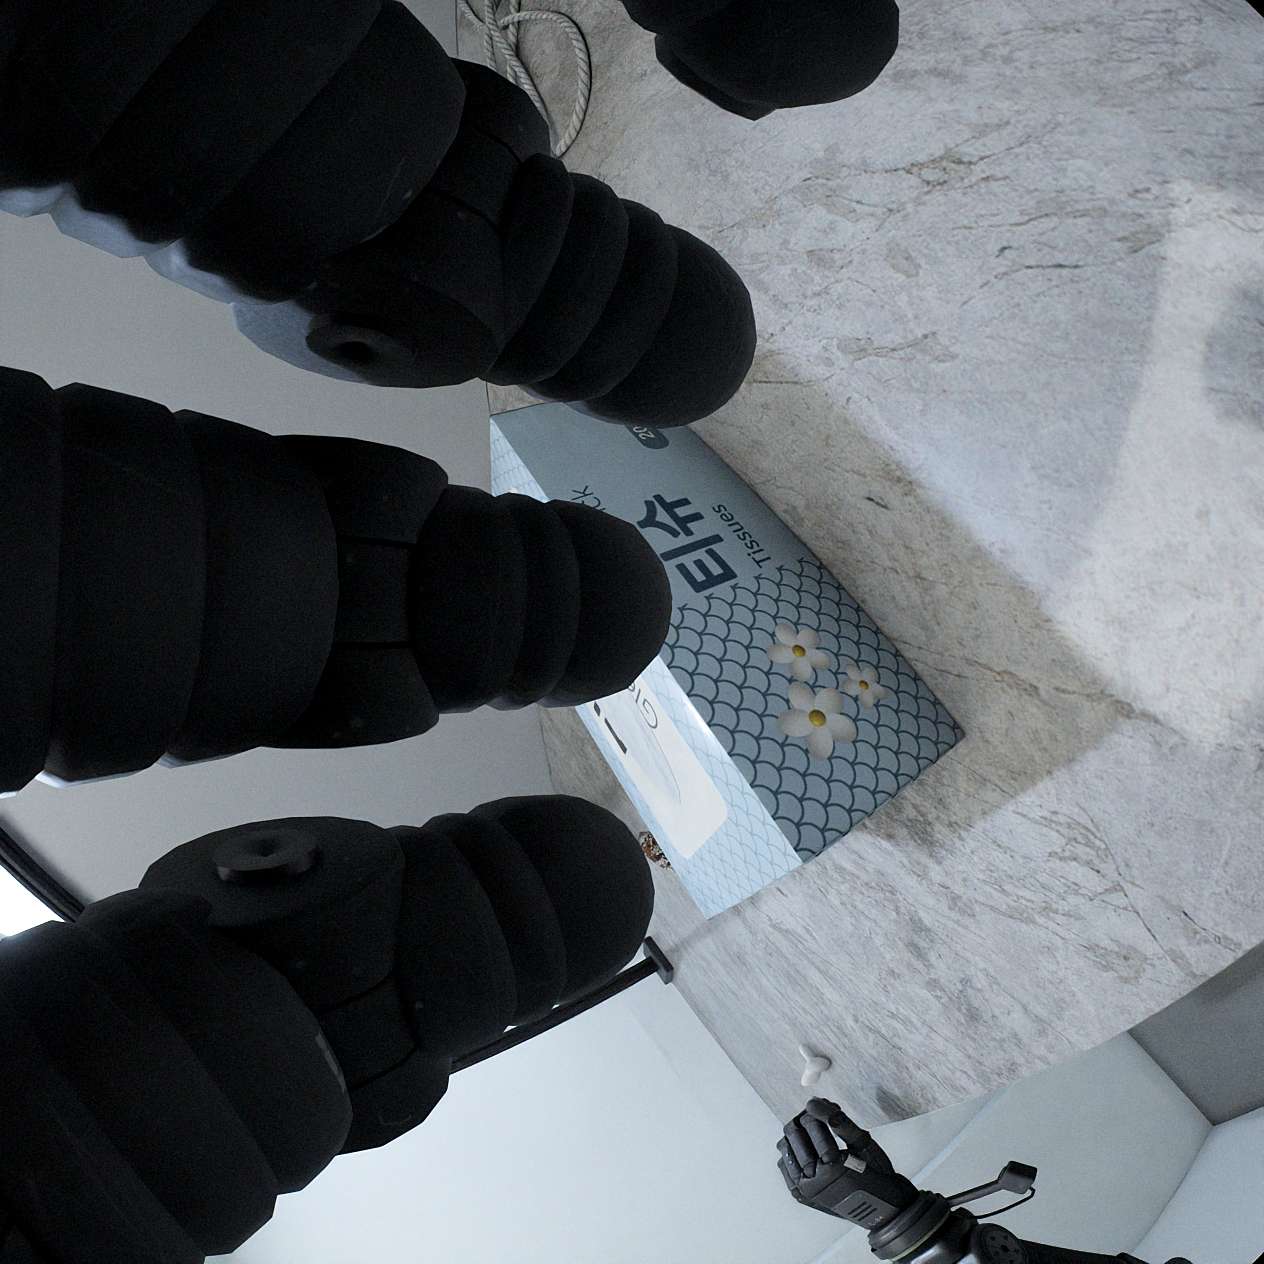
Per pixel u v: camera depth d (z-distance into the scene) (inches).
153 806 20.94
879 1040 12.25
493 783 32.61
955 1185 24.17
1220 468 3.46
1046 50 2.66
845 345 7.15
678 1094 34.51
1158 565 4.44
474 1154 30.42
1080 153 3.19
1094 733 5.71
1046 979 7.04
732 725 7.31
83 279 10.28
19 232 7.75
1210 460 3.53
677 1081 35.32
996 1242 7.29
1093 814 5.92
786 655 8.03
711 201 7.90
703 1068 36.03
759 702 7.54
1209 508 3.71
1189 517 3.95
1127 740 5.28
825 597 8.80
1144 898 5.25
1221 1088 18.91
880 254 5.98
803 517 9.29
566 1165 30.18
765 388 8.86
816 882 12.74
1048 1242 17.54
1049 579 5.79
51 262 9.19
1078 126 3.00
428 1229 25.13
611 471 9.81
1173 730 4.67
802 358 7.92
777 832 6.62
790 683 7.77
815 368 7.80
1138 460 4.29
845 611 8.70
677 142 7.79
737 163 7.06
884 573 8.18
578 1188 28.77
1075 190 3.49
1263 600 3.36
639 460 10.09
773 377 8.60
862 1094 13.96
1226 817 4.06
